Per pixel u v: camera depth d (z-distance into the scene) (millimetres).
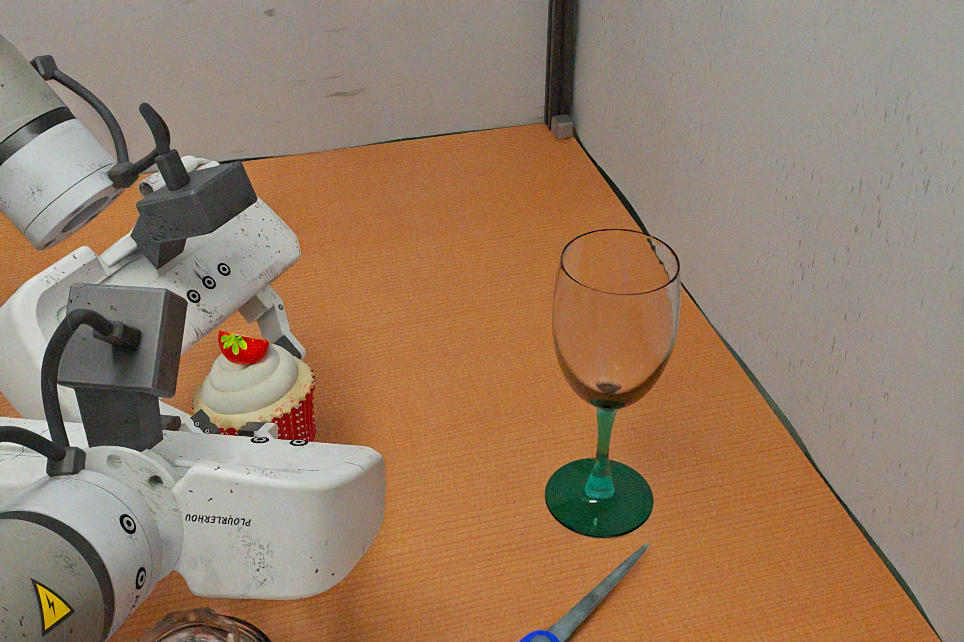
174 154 571
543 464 783
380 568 709
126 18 1012
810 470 779
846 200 699
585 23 1089
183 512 459
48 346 424
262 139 1115
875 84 650
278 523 454
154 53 1036
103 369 455
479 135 1163
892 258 656
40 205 595
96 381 454
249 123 1103
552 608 685
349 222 1030
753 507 752
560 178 1094
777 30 741
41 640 358
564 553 720
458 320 914
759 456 790
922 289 634
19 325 545
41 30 997
